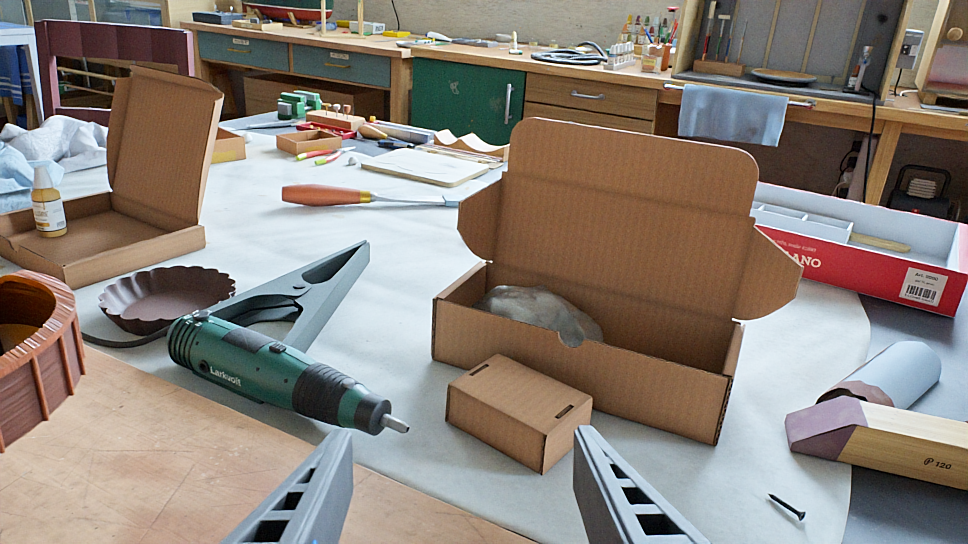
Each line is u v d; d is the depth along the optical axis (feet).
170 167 2.768
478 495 1.536
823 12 7.030
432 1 10.084
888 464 1.694
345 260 2.560
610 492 0.471
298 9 9.859
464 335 1.963
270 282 2.238
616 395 1.820
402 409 1.815
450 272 2.649
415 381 1.939
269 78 10.882
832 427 1.709
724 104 6.590
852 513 1.566
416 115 8.510
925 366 2.086
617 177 1.988
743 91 6.517
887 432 1.666
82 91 13.206
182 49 5.609
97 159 3.545
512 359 1.921
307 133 4.296
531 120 2.046
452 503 1.508
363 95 10.233
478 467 1.621
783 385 2.050
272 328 2.162
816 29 7.107
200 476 1.443
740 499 1.581
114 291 2.192
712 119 6.692
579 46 8.432
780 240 2.826
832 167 8.333
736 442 1.777
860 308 2.596
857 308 2.594
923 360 2.100
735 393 1.995
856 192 6.921
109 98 13.002
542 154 2.063
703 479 1.636
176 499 1.378
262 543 0.406
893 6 6.699
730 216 1.890
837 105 6.309
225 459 1.496
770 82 6.798
